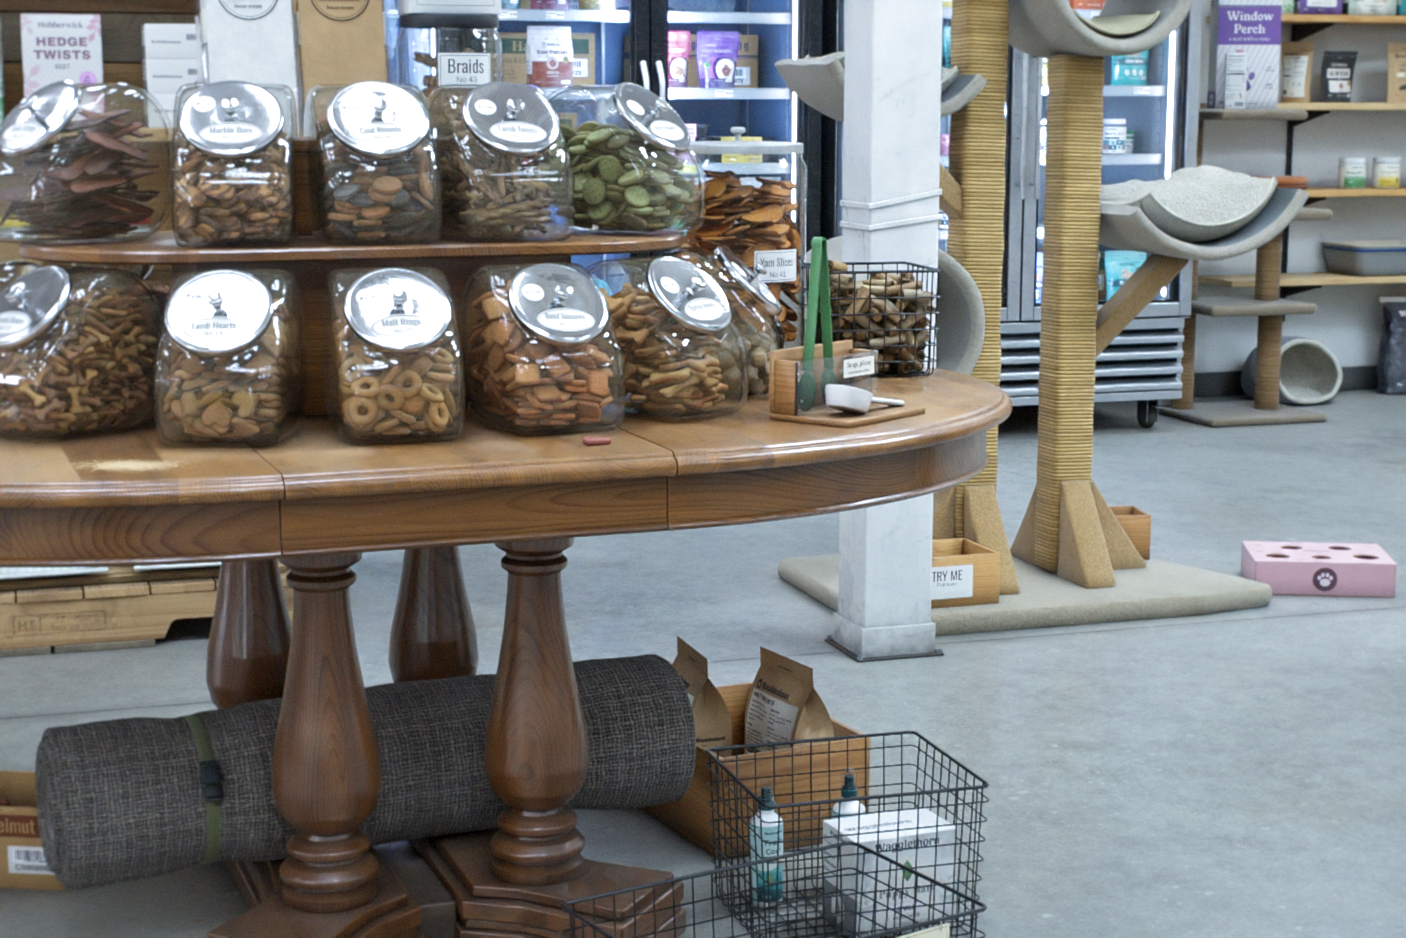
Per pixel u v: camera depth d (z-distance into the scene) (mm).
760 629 5101
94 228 3075
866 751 3437
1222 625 5148
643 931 3080
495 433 2987
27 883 3420
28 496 2590
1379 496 6824
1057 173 5310
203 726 3159
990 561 5119
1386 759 4106
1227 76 8137
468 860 3223
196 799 3089
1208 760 4098
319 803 2975
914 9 4624
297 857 3019
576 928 2857
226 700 3540
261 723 3171
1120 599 5189
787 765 3581
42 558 2640
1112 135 8038
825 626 5131
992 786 3940
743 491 2913
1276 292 8429
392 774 3194
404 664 3642
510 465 2758
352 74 3315
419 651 3630
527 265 3218
